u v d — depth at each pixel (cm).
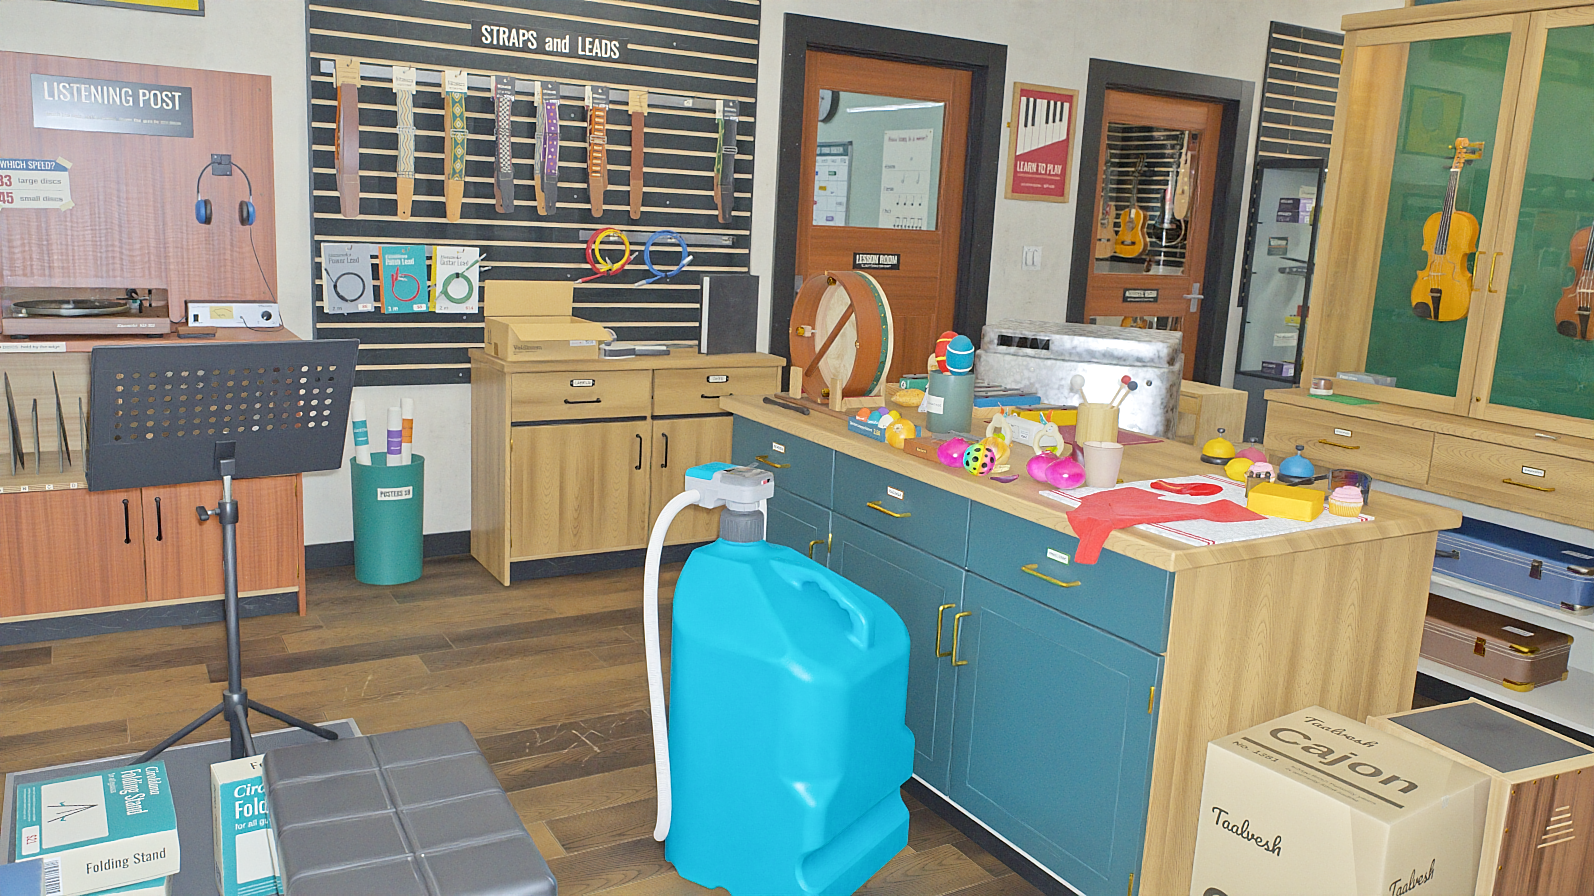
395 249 427.6
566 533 443.1
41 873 193.1
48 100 373.6
